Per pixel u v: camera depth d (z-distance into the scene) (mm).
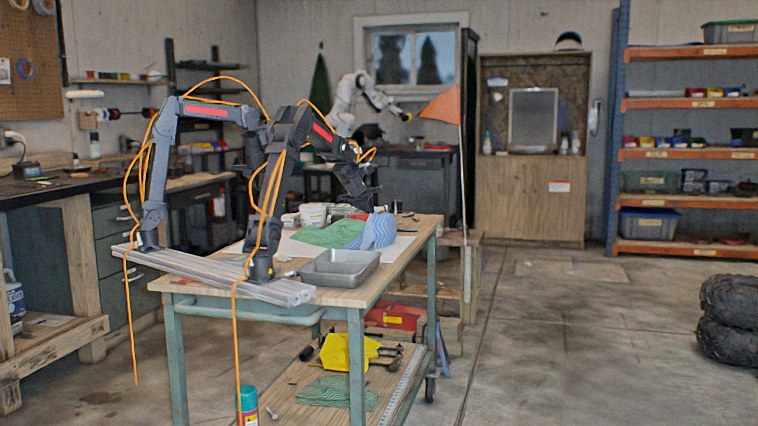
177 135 4610
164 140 1743
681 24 4904
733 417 2383
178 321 1613
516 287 4083
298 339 3238
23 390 2689
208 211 4659
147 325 3440
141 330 3393
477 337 3232
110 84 3952
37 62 3344
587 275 4337
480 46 5360
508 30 5284
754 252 4554
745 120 4906
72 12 3610
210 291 1519
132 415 2464
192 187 3941
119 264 3113
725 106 4427
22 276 3099
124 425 2387
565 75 5085
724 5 4797
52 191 2605
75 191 2734
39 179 2929
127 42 4095
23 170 2991
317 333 2642
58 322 2839
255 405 1730
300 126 1510
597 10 5052
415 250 1934
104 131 3915
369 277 1596
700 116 4990
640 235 4865
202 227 4971
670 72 4990
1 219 3188
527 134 5244
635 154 4654
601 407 2479
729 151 4476
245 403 1711
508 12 5244
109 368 2907
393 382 2199
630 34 5018
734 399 2524
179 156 4468
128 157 3899
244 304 1528
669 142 4644
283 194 1492
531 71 5152
